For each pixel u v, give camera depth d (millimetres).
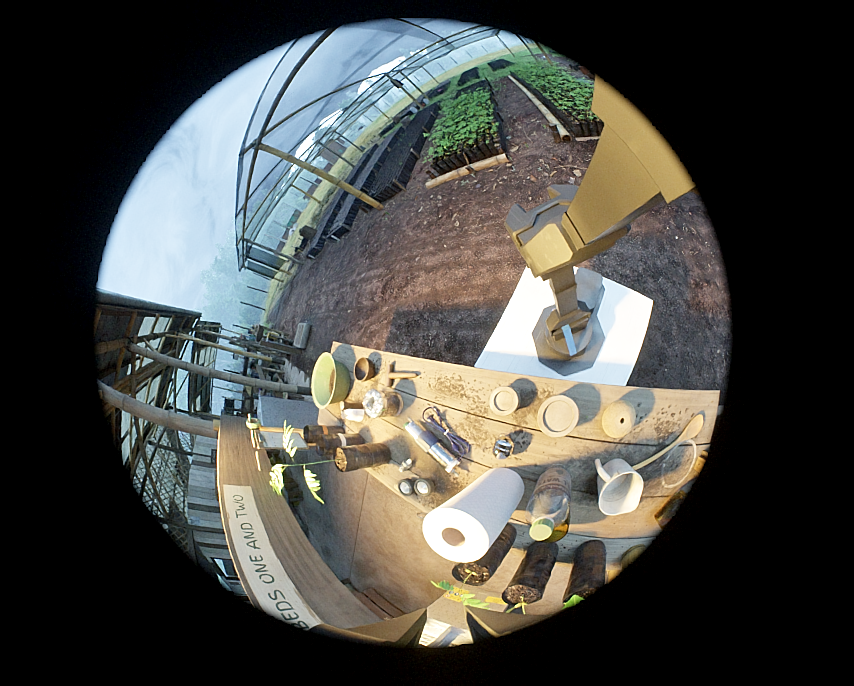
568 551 171
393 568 960
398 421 644
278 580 97
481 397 487
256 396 2631
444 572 728
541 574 121
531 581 112
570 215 71
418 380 637
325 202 6765
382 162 3600
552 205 136
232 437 517
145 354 752
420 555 903
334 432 783
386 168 2821
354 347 935
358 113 6205
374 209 2839
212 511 1154
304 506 2200
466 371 536
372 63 1222
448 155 1687
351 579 1149
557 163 973
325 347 2590
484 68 2925
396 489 542
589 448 273
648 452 162
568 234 90
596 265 773
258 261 5365
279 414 1553
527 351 521
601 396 292
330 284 3085
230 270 20976
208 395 6221
